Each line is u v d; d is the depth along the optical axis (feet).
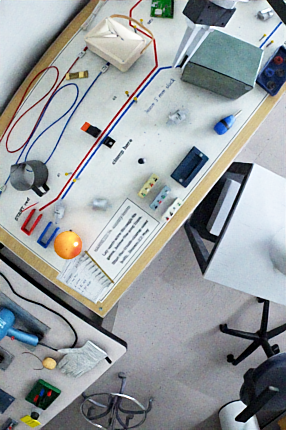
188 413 6.557
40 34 1.949
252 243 2.782
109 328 3.282
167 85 2.194
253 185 2.643
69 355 2.867
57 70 2.160
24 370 3.052
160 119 2.266
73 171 2.383
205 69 1.716
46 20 1.854
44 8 1.704
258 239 2.771
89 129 2.121
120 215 2.466
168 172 2.370
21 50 1.907
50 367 2.832
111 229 2.497
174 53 2.122
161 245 2.523
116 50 1.922
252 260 2.825
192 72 1.877
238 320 5.779
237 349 5.975
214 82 1.928
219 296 5.641
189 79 2.077
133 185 2.402
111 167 2.370
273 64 2.097
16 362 3.024
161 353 6.017
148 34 2.082
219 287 5.592
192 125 2.271
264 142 4.893
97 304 2.681
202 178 2.375
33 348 2.930
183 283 5.583
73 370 2.967
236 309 5.712
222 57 1.679
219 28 2.044
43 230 2.514
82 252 2.555
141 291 5.643
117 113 2.260
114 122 2.279
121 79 2.189
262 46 2.066
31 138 2.317
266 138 4.873
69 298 3.563
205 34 1.319
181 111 2.161
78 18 2.043
